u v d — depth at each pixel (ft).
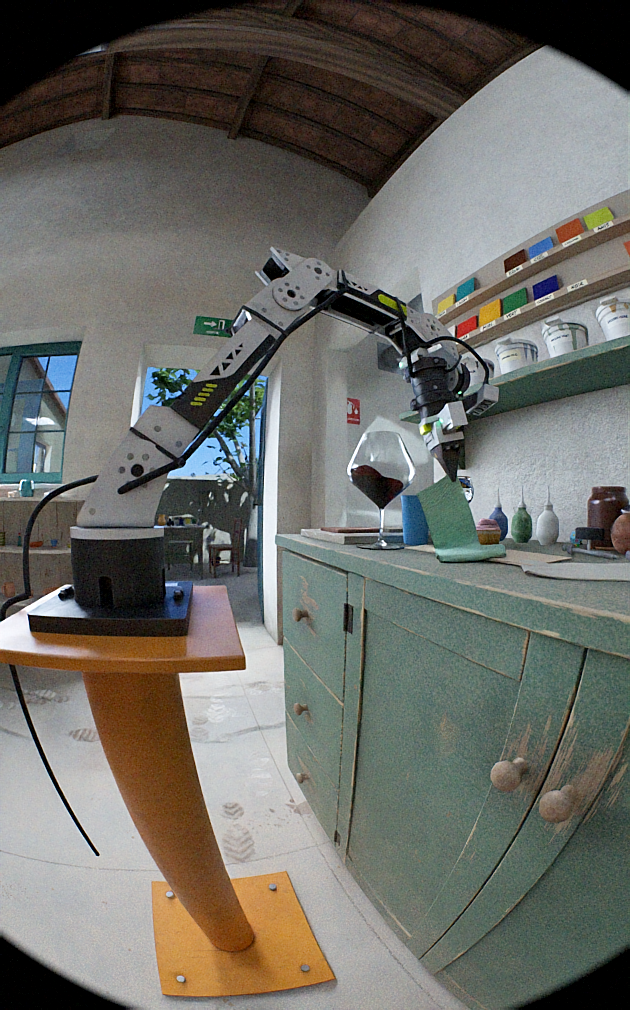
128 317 5.694
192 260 6.135
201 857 0.838
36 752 2.436
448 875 0.825
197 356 6.884
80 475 5.555
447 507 1.630
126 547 0.796
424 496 1.616
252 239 6.688
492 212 2.379
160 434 0.881
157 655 0.637
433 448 1.646
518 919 0.421
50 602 0.739
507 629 0.850
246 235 6.611
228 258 6.493
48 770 0.723
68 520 5.438
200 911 0.781
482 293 2.656
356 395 8.028
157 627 0.743
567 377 1.812
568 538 2.250
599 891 0.260
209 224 6.172
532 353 2.122
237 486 19.709
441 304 3.357
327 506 6.890
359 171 7.385
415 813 1.127
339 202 7.673
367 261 5.041
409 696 1.285
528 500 2.636
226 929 0.817
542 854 0.502
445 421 1.405
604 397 1.852
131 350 5.814
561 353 1.770
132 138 4.483
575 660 0.628
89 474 5.637
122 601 0.785
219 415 0.929
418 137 5.055
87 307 5.242
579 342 1.661
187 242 6.014
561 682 0.654
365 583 1.628
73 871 1.096
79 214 4.584
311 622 2.309
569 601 0.658
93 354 5.460
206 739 3.711
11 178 2.895
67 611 0.695
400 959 0.762
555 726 0.638
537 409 2.477
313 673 2.280
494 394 1.414
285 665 2.943
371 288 1.251
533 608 0.730
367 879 1.403
